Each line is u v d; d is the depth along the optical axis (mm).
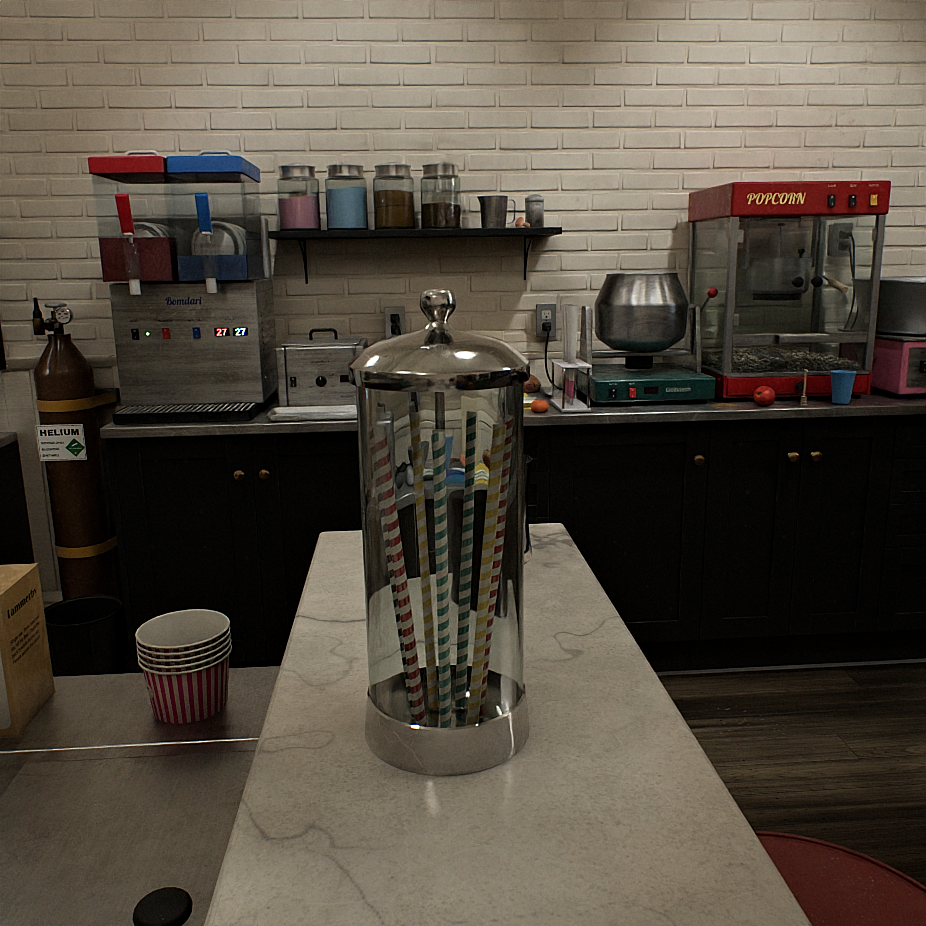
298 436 2512
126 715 894
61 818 707
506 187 2930
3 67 2737
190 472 2520
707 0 2849
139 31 2739
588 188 2953
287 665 651
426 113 2858
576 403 2645
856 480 2683
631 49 2862
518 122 2887
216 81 2789
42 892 623
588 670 636
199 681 868
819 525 2708
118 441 2476
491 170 2919
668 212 2995
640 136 2926
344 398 2644
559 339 3066
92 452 2848
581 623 718
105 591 2948
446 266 2974
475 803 482
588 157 2930
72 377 2762
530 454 2585
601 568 2685
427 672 593
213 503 2546
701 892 412
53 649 2572
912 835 2043
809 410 2569
